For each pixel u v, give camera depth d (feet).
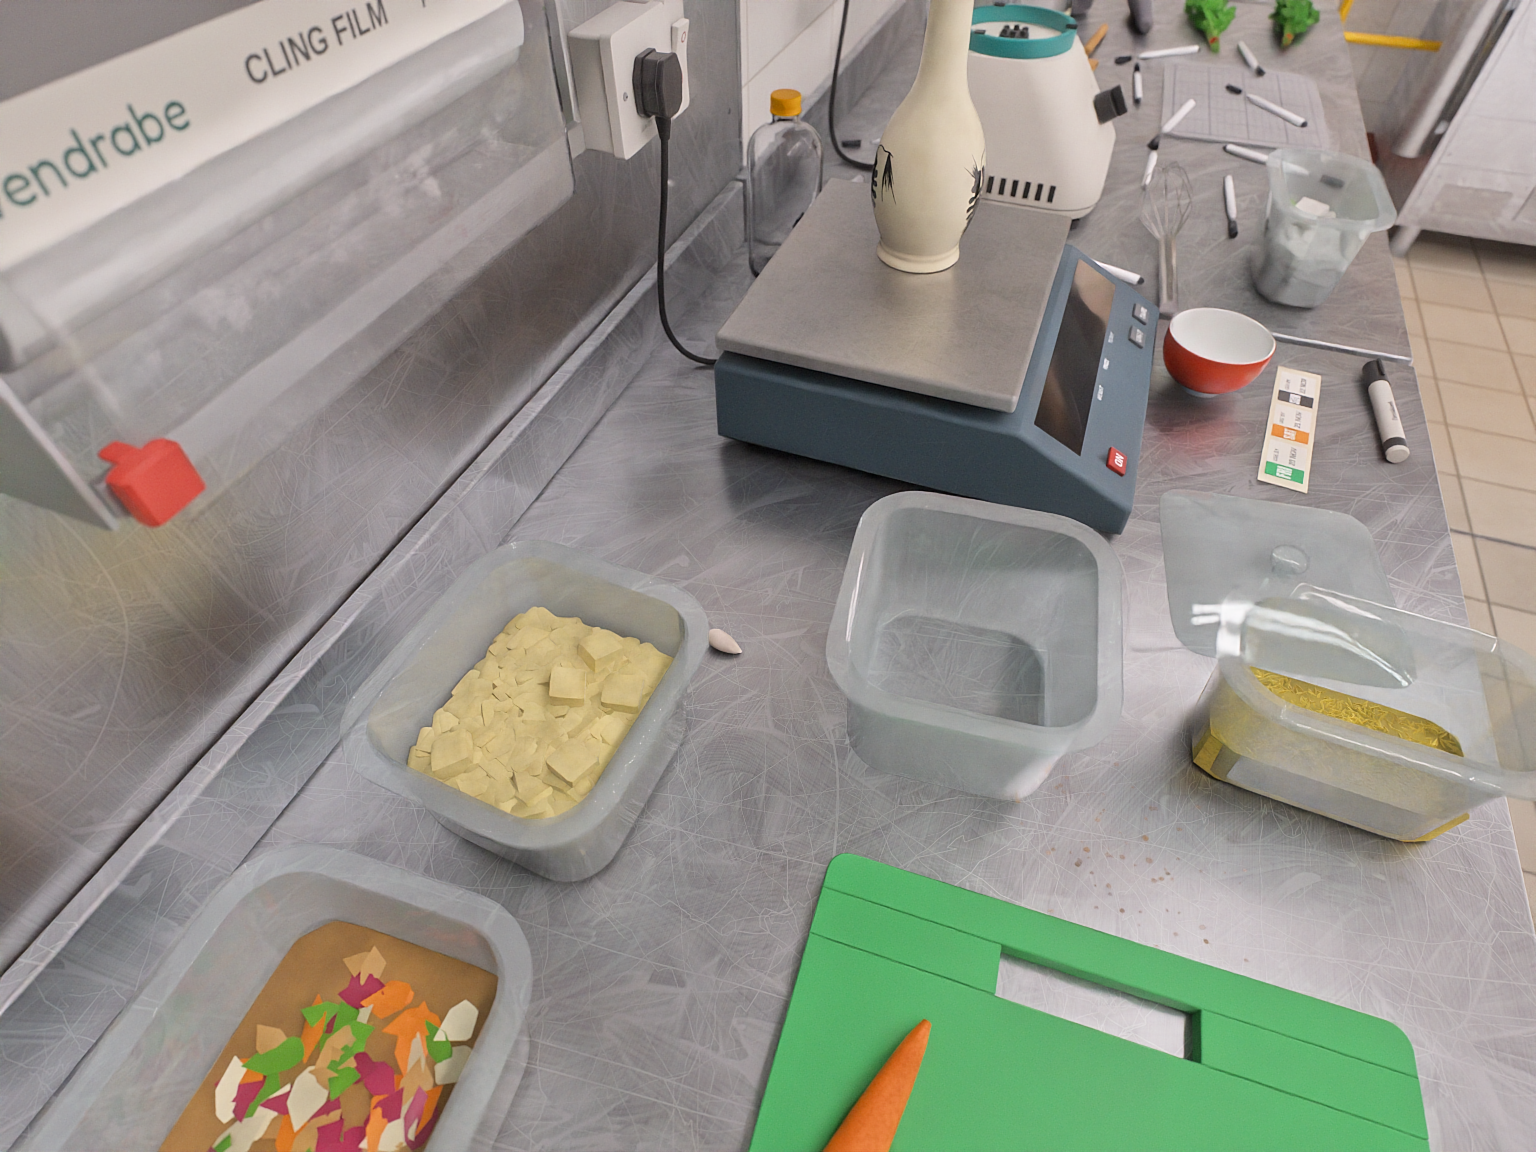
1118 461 2.128
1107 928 1.542
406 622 1.915
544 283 2.162
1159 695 1.872
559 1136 1.337
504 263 1.987
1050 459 2.051
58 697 1.265
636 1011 1.456
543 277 2.151
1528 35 6.955
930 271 2.349
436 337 1.835
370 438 1.729
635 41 2.047
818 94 3.630
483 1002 1.329
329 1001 1.334
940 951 1.477
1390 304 2.916
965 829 1.670
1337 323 2.842
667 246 2.761
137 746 1.413
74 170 0.837
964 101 2.080
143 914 1.449
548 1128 1.345
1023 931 1.499
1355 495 2.290
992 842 1.652
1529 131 7.375
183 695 1.471
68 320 0.919
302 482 1.593
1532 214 7.755
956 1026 1.399
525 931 1.547
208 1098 1.247
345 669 1.765
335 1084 1.241
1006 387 2.004
